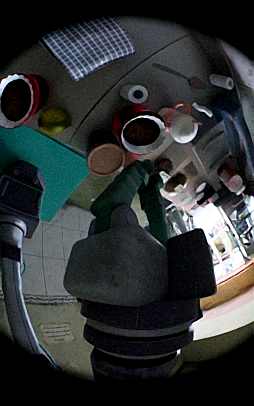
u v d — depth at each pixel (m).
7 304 0.105
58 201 0.612
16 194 0.329
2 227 0.257
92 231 0.069
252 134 0.329
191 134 0.264
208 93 0.280
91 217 1.901
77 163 0.491
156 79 0.239
